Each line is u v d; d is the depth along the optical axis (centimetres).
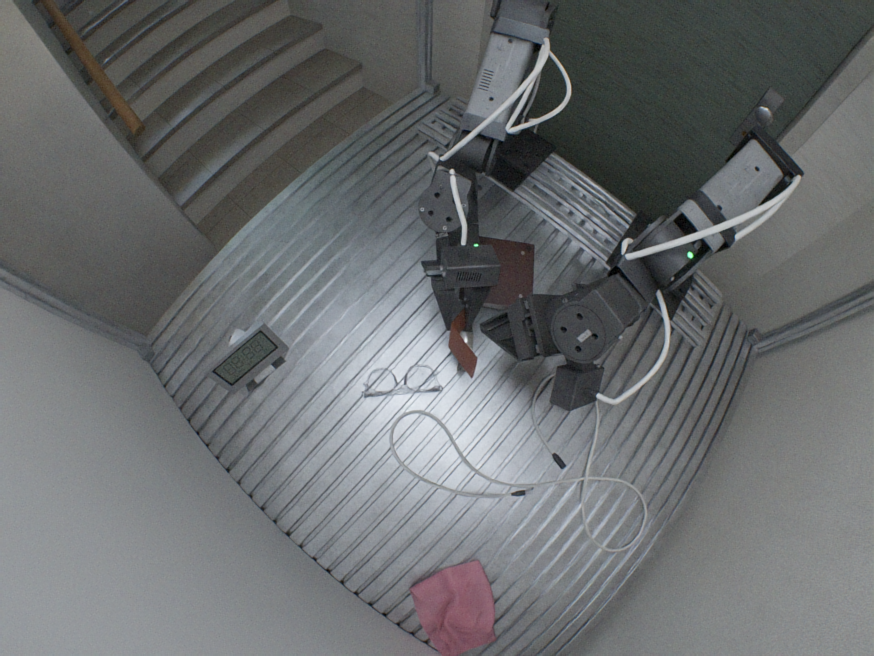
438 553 59.3
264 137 149.0
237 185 154.9
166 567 27.6
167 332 70.0
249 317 71.5
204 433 64.1
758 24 43.3
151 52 120.7
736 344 71.8
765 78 53.0
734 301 107.2
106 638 13.0
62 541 16.9
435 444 65.4
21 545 12.1
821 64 36.7
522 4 40.8
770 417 57.3
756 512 44.1
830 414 39.0
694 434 65.7
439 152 84.3
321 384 68.0
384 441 65.3
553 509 62.9
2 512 12.2
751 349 71.6
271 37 143.8
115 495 29.5
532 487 63.8
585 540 59.8
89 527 21.7
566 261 76.5
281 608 37.6
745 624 27.6
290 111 147.7
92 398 38.9
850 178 47.0
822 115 43.8
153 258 106.8
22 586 9.6
